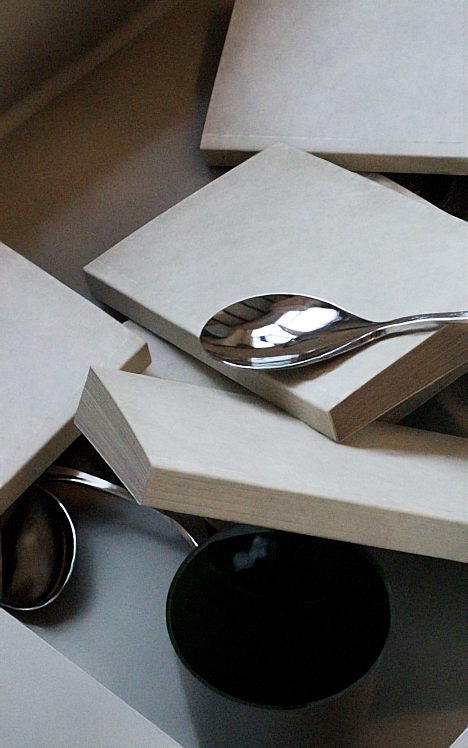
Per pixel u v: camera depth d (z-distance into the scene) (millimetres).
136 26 1050
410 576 856
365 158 958
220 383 881
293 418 820
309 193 919
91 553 863
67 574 840
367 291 846
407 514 750
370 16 984
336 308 831
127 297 902
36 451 850
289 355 825
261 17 1001
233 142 978
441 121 951
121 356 870
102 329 877
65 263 958
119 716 594
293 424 811
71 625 842
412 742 810
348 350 819
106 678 828
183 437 755
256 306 842
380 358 809
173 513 859
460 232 861
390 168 961
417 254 857
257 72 989
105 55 1038
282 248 890
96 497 880
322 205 908
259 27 999
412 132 953
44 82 1021
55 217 975
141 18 1052
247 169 951
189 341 871
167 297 889
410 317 813
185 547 864
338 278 860
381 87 966
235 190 939
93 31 1032
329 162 935
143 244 927
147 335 905
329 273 864
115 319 938
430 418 904
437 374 819
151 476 722
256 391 841
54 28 1007
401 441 831
